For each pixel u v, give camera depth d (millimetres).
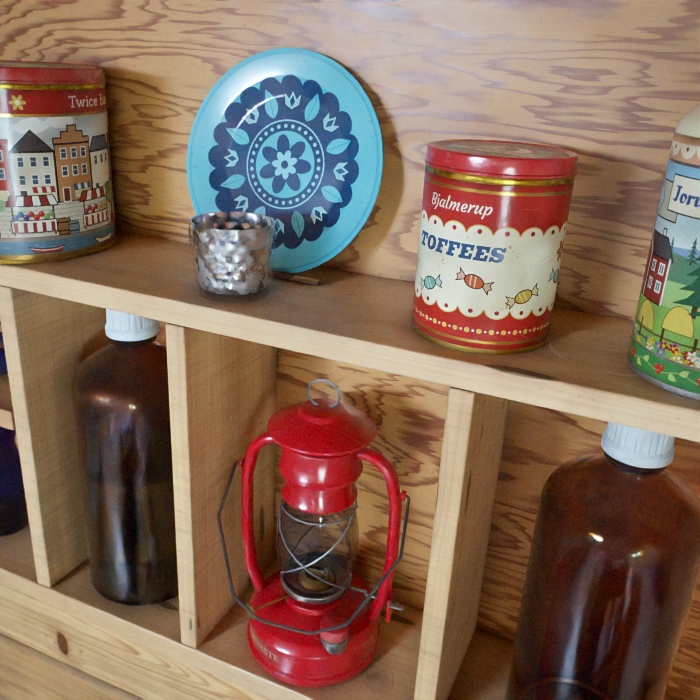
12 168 592
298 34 599
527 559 674
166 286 585
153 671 985
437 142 499
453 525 516
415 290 516
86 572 773
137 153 705
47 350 678
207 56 640
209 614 692
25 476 702
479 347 484
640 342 462
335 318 535
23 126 584
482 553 660
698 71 492
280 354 713
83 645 1033
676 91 501
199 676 947
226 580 710
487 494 616
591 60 516
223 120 635
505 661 687
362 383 685
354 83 581
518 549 675
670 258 430
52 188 612
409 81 574
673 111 506
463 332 483
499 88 548
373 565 753
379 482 715
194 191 650
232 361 637
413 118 583
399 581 746
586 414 448
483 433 537
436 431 669
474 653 695
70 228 634
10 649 1118
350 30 580
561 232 474
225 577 707
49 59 711
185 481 613
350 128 591
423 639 562
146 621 712
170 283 592
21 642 1099
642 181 529
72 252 642
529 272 467
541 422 623
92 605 729
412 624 726
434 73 564
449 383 480
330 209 611
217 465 649
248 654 680
